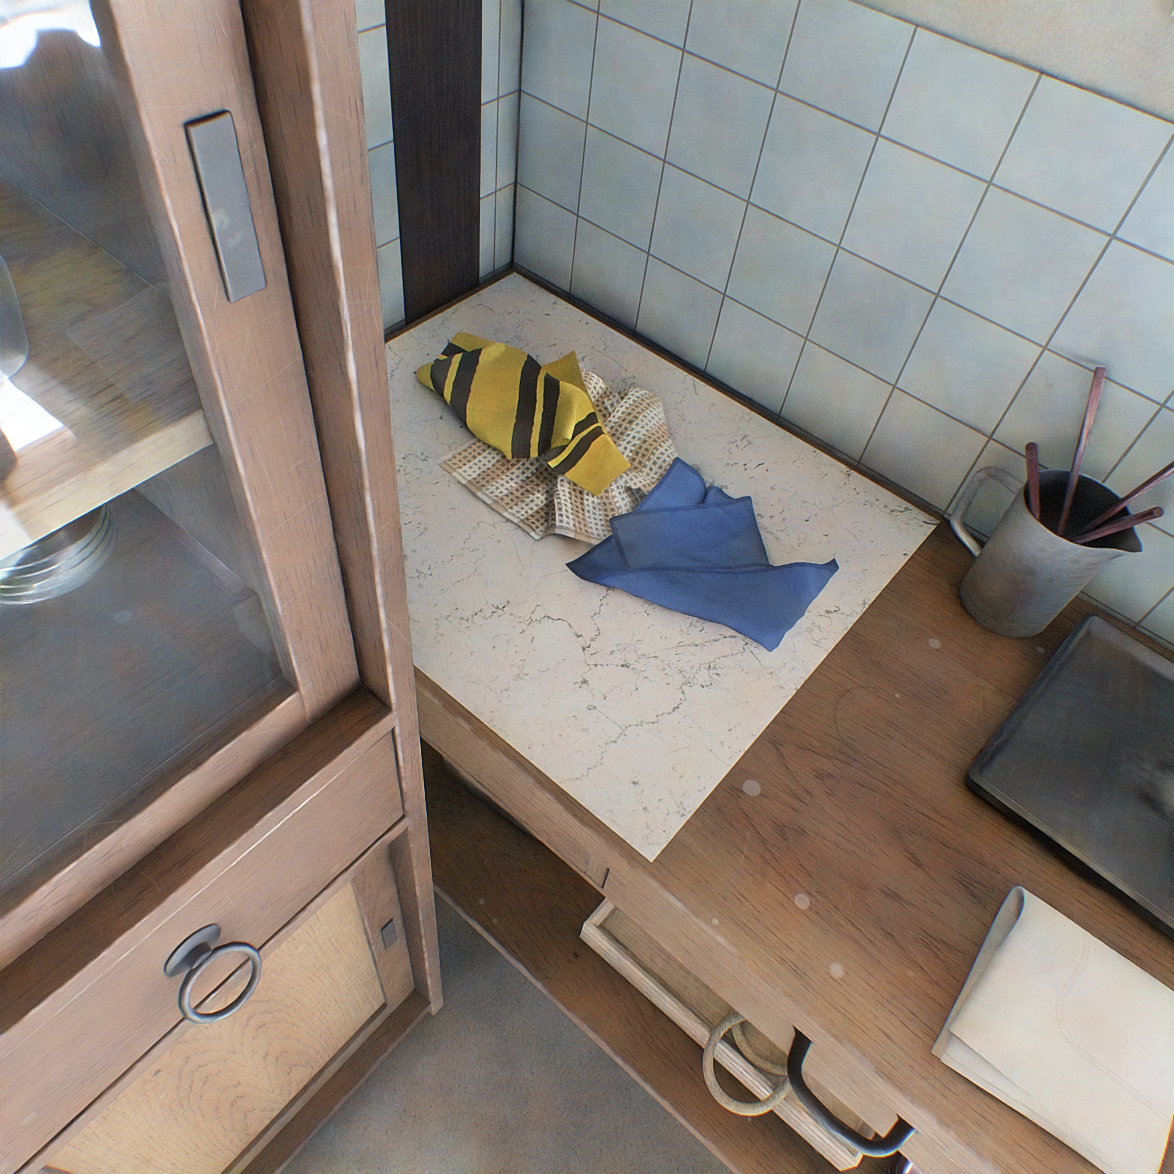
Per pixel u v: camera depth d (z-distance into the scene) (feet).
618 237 3.210
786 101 2.535
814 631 2.610
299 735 1.987
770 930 2.068
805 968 2.023
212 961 2.076
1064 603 2.541
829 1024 1.954
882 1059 1.921
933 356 2.685
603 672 2.455
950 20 2.174
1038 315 2.420
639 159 2.964
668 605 2.581
